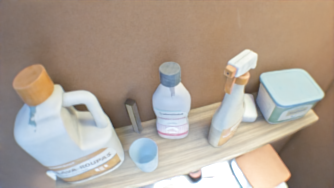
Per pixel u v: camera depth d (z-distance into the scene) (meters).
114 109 0.493
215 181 0.880
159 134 0.517
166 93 0.390
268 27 0.438
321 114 0.914
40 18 0.275
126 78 0.433
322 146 0.931
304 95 0.471
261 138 0.503
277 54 0.523
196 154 0.483
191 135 0.524
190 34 0.397
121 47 0.372
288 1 0.393
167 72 0.359
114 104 0.480
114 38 0.353
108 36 0.346
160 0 0.325
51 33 0.302
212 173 0.910
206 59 0.461
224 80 0.537
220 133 0.437
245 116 0.524
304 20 0.451
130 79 0.438
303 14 0.434
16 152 0.499
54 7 0.272
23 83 0.239
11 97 0.361
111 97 0.460
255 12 0.396
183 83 0.498
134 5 0.318
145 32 0.364
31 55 0.316
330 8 0.440
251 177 0.771
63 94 0.307
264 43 0.475
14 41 0.283
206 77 0.507
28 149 0.287
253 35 0.445
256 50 0.486
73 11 0.290
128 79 0.436
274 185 0.730
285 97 0.470
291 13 0.422
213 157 0.475
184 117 0.451
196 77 0.496
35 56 0.320
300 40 0.507
